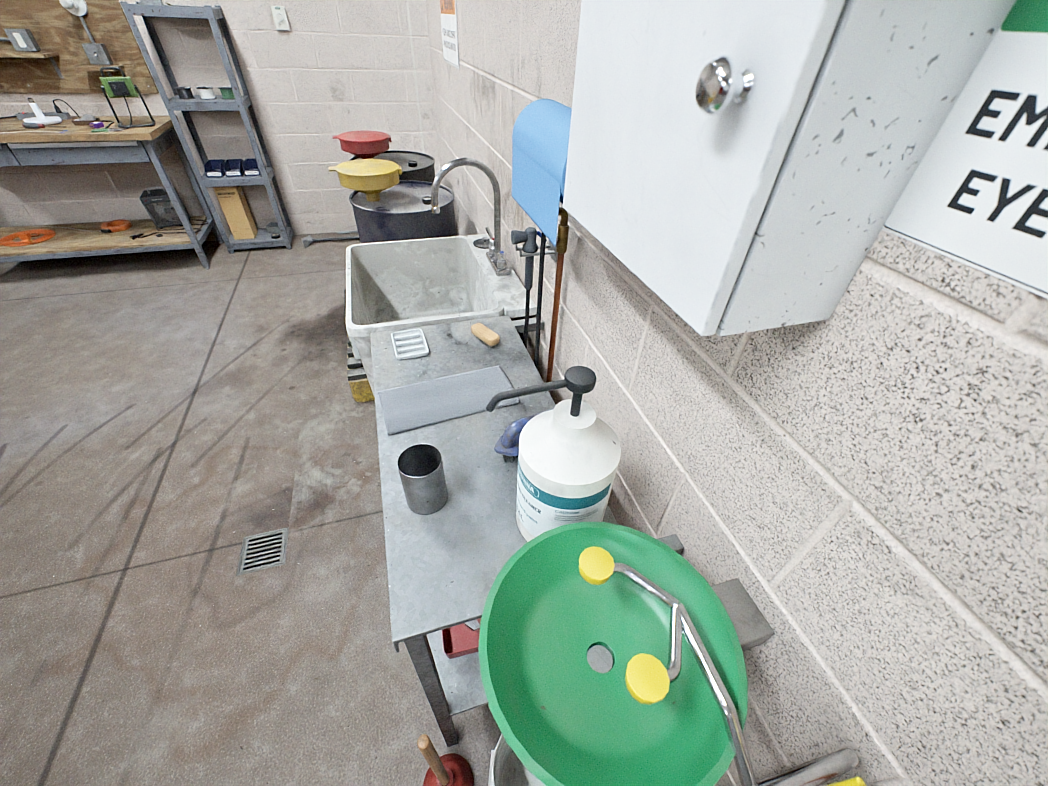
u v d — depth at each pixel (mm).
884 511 410
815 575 499
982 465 331
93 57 2730
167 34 2810
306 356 2499
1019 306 297
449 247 1730
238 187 3319
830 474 461
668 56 371
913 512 385
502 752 1091
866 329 397
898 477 392
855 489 434
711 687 444
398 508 777
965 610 361
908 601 402
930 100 302
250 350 2521
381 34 3118
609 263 850
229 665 1326
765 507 556
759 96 292
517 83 1169
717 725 451
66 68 2764
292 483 1836
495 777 1003
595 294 929
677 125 375
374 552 1618
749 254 348
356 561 1590
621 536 603
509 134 1312
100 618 1411
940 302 341
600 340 945
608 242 527
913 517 386
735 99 307
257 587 1505
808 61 261
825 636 500
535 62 1028
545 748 437
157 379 2299
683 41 351
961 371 334
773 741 621
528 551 576
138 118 2940
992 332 314
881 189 341
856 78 275
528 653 532
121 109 2971
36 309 2756
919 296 353
